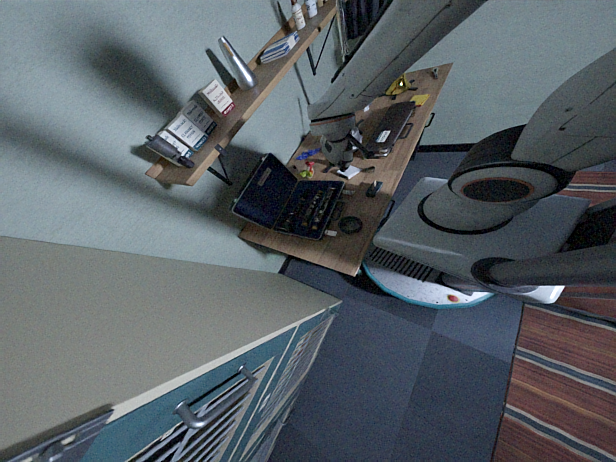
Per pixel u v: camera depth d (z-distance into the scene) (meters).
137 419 0.157
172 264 0.592
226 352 0.246
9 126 0.335
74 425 0.119
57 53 0.348
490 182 0.248
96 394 0.141
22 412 0.116
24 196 0.374
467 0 0.137
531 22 0.722
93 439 0.127
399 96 0.917
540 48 0.777
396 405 0.892
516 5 0.696
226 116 0.549
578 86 0.154
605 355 0.726
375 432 0.878
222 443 0.354
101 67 0.396
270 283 0.866
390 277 0.954
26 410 0.118
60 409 0.124
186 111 0.463
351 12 0.847
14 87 0.326
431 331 0.969
